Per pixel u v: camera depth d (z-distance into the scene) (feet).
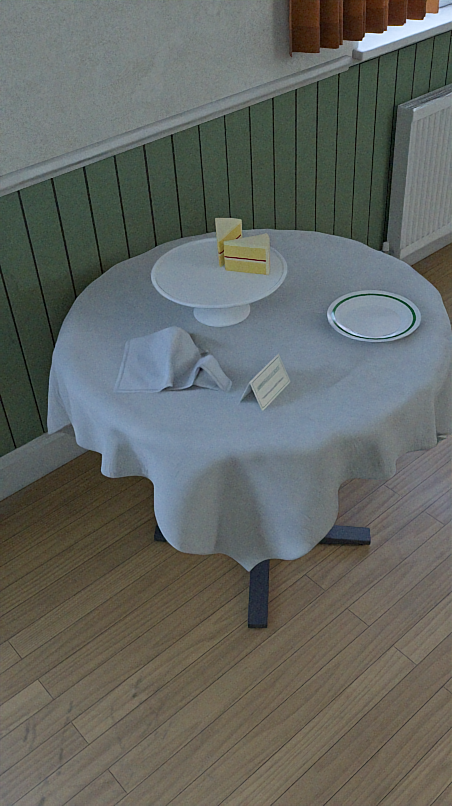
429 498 7.628
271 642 6.496
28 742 5.942
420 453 8.112
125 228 7.469
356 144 9.136
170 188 7.608
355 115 8.894
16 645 6.600
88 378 5.313
